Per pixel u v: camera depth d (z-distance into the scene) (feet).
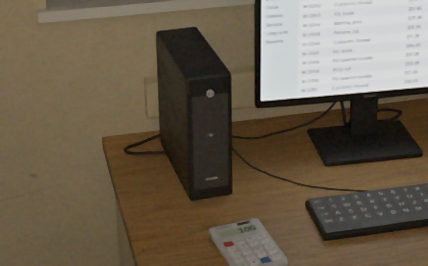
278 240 5.935
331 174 6.696
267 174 6.687
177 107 6.357
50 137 7.102
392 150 6.924
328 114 7.565
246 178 6.641
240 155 6.945
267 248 5.759
